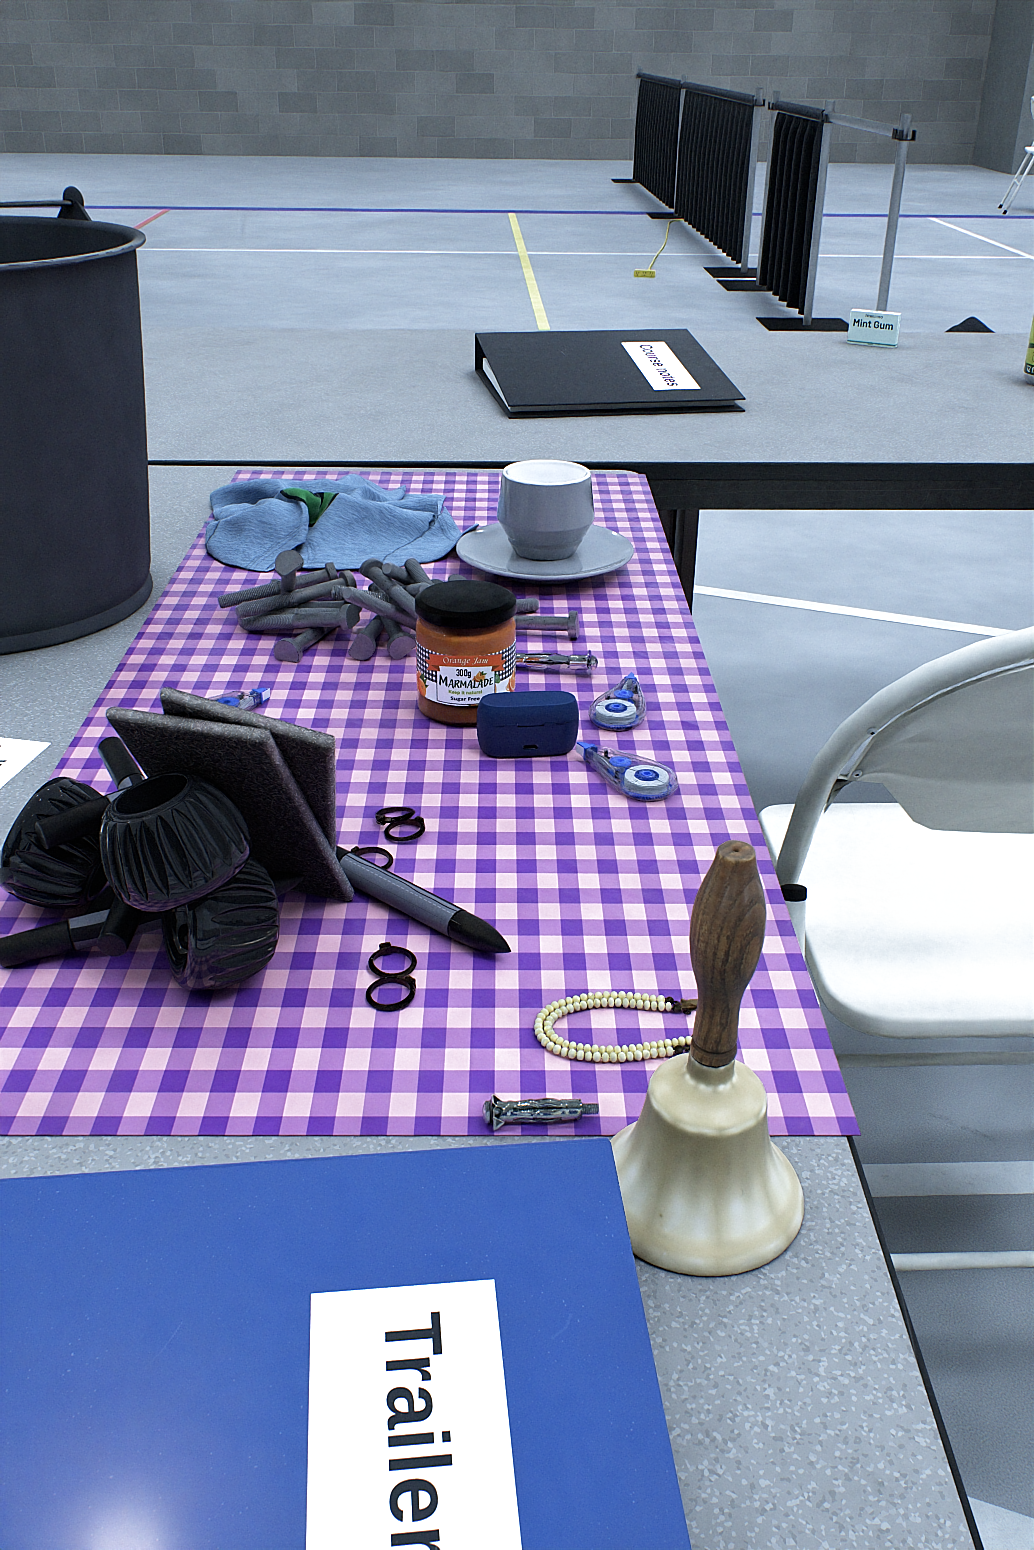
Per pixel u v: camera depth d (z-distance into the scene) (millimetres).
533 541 1129
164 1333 428
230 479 1396
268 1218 463
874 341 2054
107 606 1038
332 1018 633
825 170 5964
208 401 1689
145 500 1064
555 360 1761
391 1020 632
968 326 5955
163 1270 446
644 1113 519
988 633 3028
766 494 1529
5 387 908
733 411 1678
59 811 675
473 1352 426
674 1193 507
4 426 919
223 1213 464
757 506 1535
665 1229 508
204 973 619
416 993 650
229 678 964
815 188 6080
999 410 1707
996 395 1780
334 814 660
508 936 692
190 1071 599
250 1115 575
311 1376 418
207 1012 635
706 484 1521
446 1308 438
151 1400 410
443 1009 640
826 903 1260
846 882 1295
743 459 1490
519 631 1048
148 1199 468
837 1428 450
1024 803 1058
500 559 1146
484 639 872
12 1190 470
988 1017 1115
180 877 600
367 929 696
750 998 650
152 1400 410
